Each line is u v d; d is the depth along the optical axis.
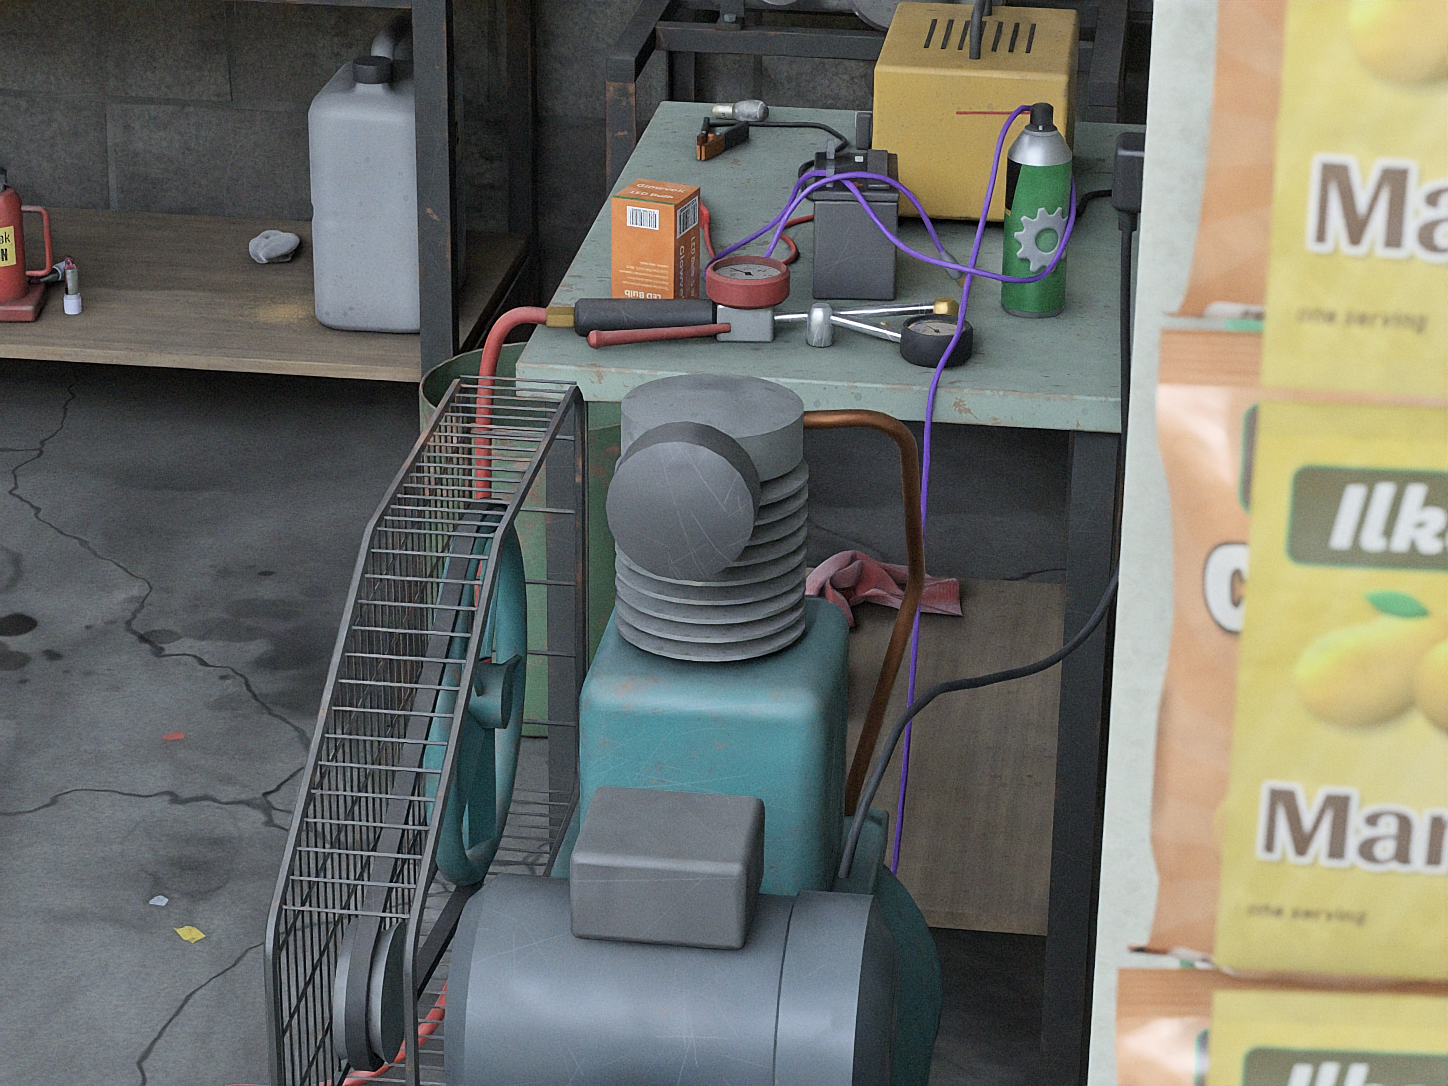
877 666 3.403
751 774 2.219
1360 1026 0.585
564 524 2.857
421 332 4.228
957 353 2.783
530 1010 1.969
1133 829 1.330
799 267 3.010
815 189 2.900
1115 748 1.318
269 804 3.679
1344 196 0.529
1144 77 4.608
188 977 3.351
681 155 3.306
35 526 4.353
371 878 2.054
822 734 2.213
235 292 4.507
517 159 4.712
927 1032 2.457
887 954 1.991
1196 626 0.672
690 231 2.880
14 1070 3.194
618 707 2.214
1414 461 0.542
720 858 1.947
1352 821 0.571
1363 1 0.519
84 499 4.435
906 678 3.379
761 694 2.206
